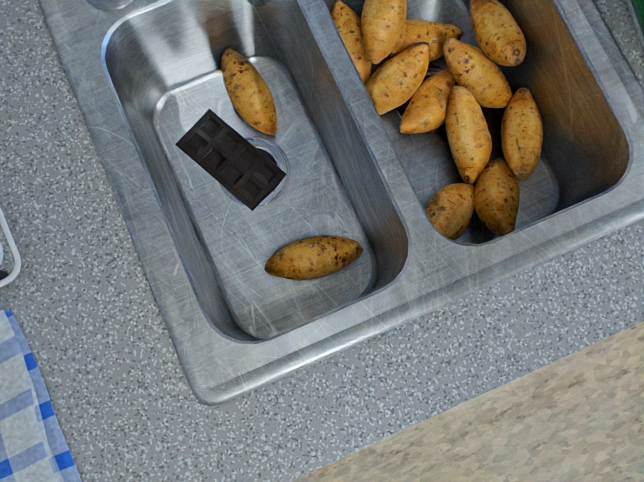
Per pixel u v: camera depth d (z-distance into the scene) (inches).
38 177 29.61
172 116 37.20
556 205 36.01
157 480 27.21
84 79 30.32
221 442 27.47
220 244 35.85
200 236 35.88
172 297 28.47
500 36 33.20
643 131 29.72
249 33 35.71
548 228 28.94
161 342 28.24
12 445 27.19
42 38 30.83
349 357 28.07
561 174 35.82
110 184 29.51
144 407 27.75
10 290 28.69
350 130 31.13
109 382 27.95
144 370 28.03
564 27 30.93
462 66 34.33
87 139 29.92
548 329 28.24
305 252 33.56
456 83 35.80
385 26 34.67
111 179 29.43
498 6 33.82
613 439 62.03
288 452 27.38
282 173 36.34
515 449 61.92
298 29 32.80
